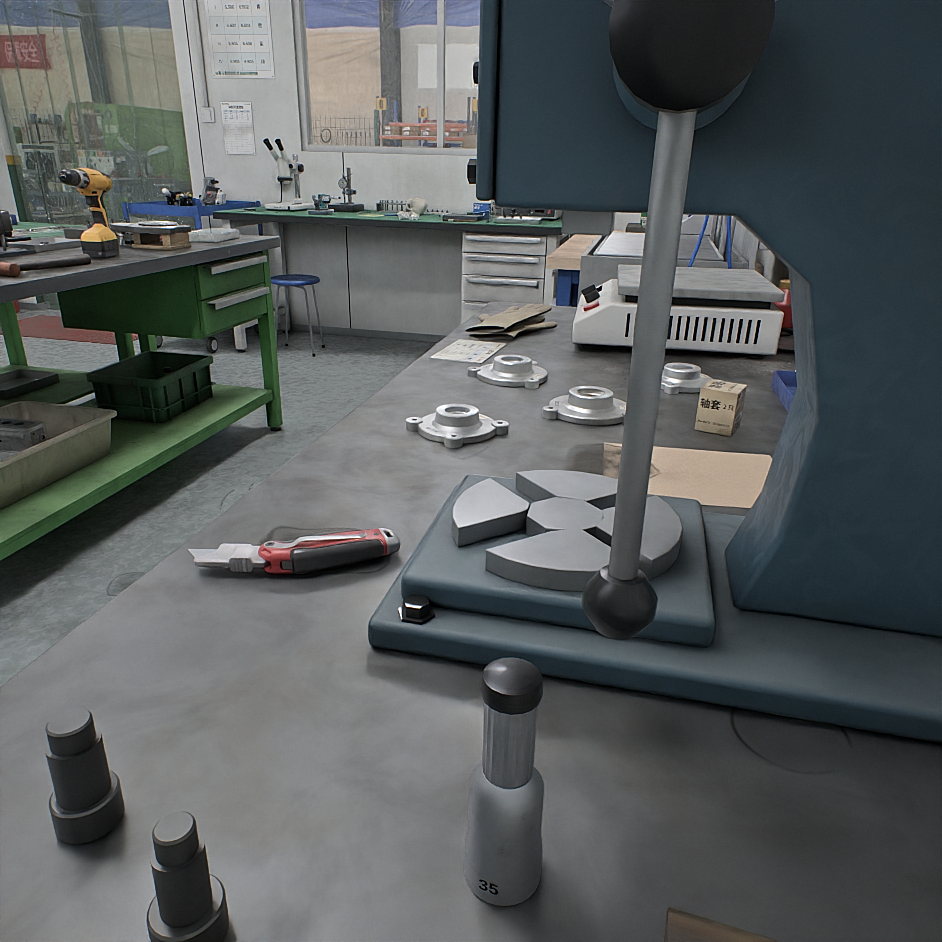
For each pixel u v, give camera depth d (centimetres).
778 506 49.4
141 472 240.3
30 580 209.9
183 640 49.7
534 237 391.7
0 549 189.9
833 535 47.1
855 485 45.6
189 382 289.6
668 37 28.0
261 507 68.8
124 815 36.6
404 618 48.4
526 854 31.9
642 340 34.5
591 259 176.7
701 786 39.1
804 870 34.7
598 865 34.6
